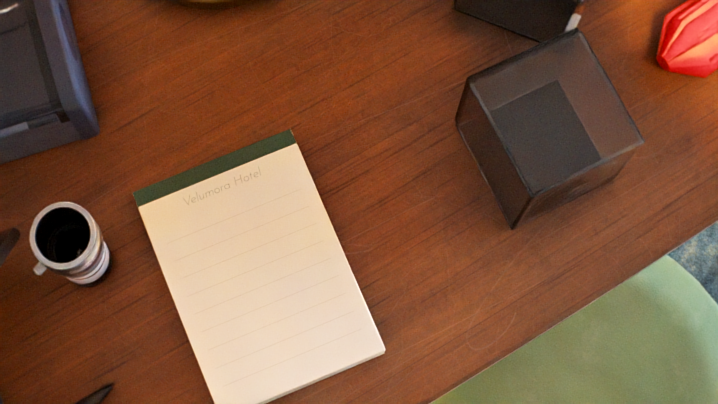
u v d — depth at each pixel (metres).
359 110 0.744
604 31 0.762
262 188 0.713
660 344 0.950
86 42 0.751
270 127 0.739
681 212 0.732
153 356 0.701
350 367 0.700
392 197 0.730
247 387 0.682
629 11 0.767
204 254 0.701
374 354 0.689
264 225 0.707
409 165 0.735
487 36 0.759
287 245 0.704
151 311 0.708
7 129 0.672
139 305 0.709
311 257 0.703
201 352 0.686
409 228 0.725
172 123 0.739
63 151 0.732
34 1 0.671
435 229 0.725
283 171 0.716
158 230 0.704
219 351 0.687
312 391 0.698
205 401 0.695
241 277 0.698
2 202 0.723
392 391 0.699
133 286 0.712
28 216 0.721
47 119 0.675
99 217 0.722
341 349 0.689
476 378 0.939
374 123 0.742
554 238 0.726
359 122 0.742
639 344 0.949
